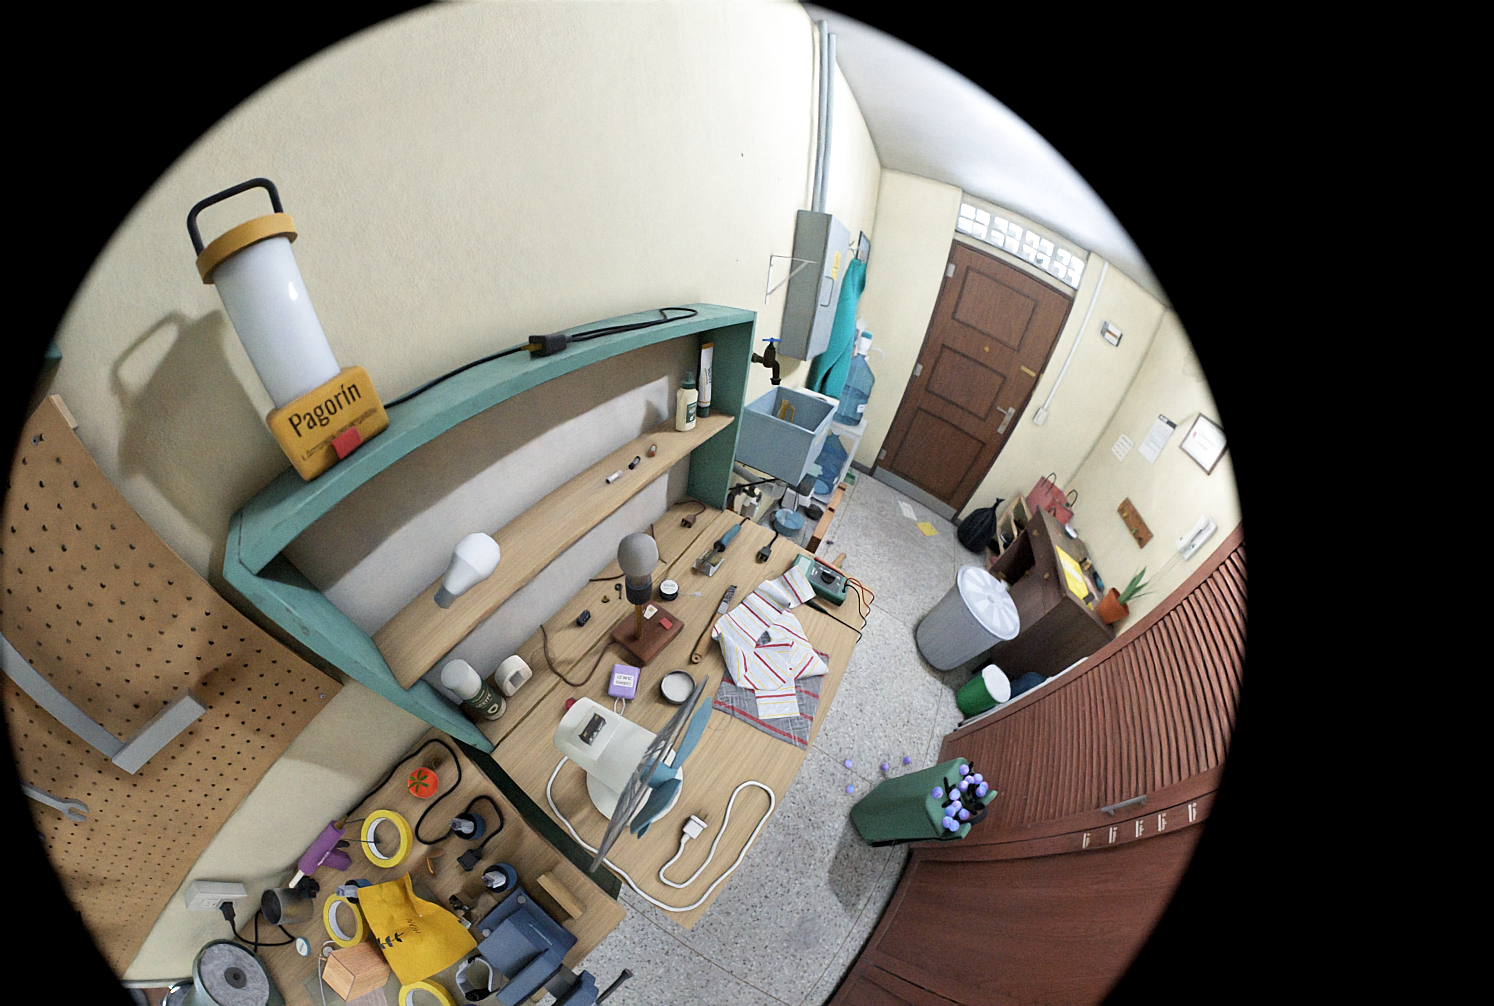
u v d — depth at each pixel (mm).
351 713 418
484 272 255
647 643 655
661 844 464
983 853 563
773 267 636
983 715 1061
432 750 565
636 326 343
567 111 145
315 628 220
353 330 201
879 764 1203
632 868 443
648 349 508
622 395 531
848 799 1142
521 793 688
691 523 850
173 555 142
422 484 351
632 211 307
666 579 772
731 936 889
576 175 224
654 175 276
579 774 538
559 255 297
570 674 650
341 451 188
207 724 206
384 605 387
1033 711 680
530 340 281
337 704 390
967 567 1237
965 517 1982
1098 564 761
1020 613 1061
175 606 154
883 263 1230
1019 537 1269
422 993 292
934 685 1373
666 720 587
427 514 378
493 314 298
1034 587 996
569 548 655
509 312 310
